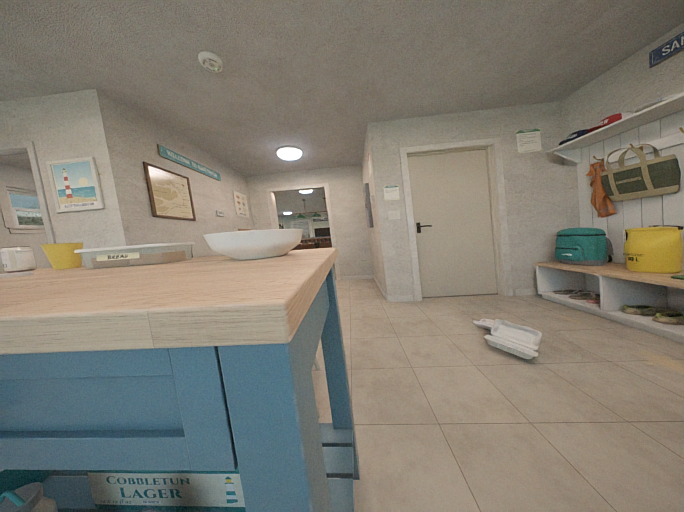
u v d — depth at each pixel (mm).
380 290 2617
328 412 855
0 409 193
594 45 1324
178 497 440
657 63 1314
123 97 1464
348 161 3063
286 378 163
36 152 1428
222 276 271
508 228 2027
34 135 1419
